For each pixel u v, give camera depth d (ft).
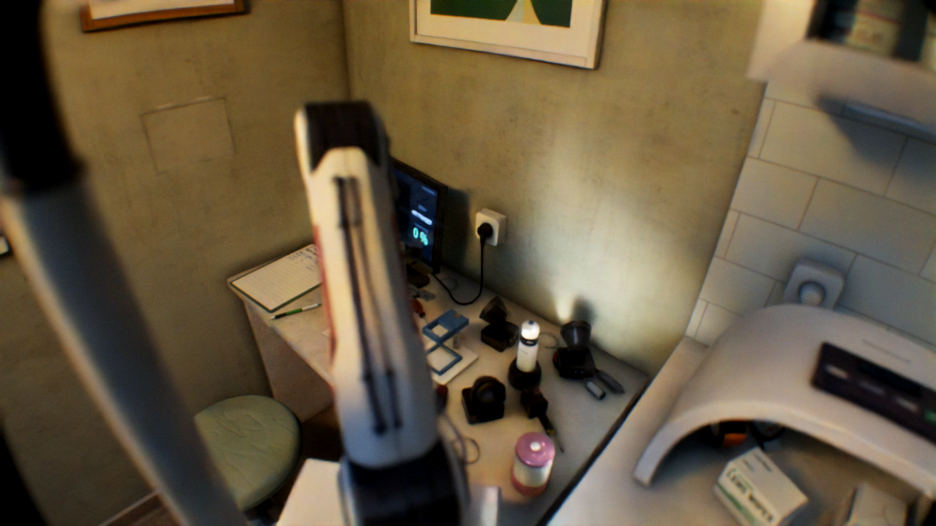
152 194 3.563
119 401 0.898
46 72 0.629
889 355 1.685
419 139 4.238
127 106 3.174
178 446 1.042
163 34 3.175
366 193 1.559
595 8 2.624
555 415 3.122
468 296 4.267
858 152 2.039
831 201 2.206
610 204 3.154
